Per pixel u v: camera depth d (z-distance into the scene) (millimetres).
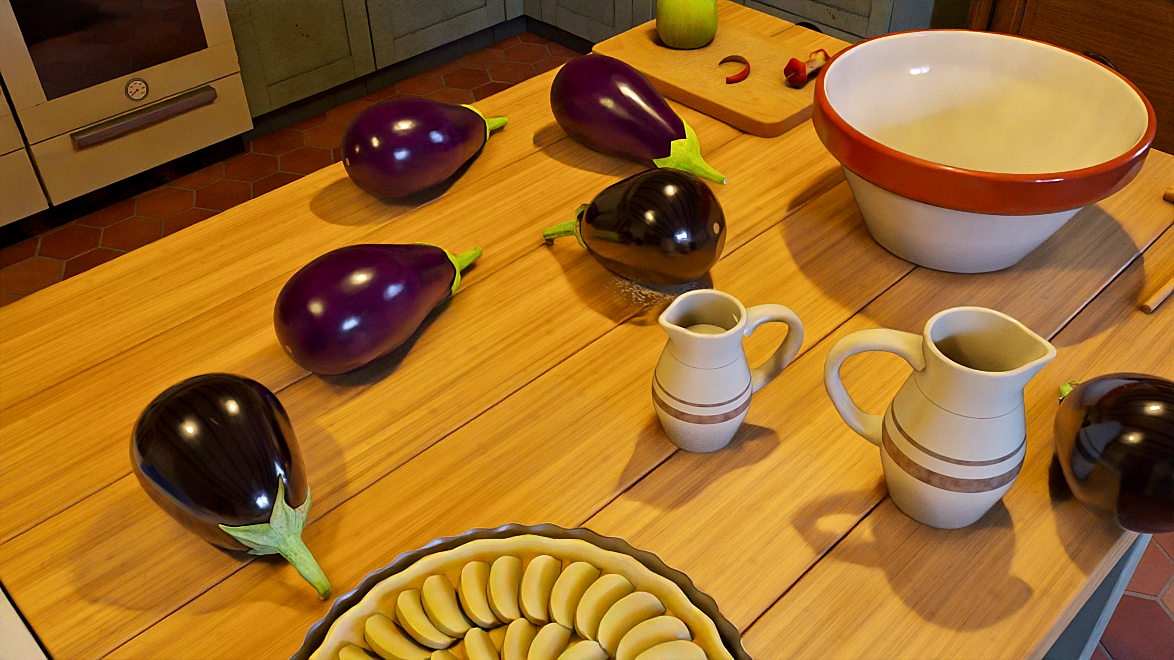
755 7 2693
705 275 939
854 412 709
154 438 660
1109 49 2230
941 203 829
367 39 3001
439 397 819
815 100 917
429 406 811
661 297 917
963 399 642
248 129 2807
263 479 662
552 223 1006
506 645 613
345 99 3126
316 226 1007
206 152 2833
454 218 1015
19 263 2517
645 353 857
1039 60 988
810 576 683
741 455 767
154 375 843
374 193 1003
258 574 689
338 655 621
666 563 692
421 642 620
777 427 789
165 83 2580
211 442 657
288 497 672
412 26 3103
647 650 608
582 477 752
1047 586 675
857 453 767
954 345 688
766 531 712
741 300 910
